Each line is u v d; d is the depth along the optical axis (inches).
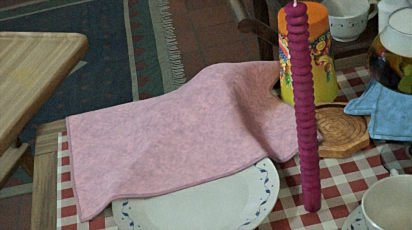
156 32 107.49
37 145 37.28
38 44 45.36
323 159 32.62
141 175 32.69
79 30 112.41
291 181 31.74
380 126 32.40
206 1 114.03
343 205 29.92
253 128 34.42
